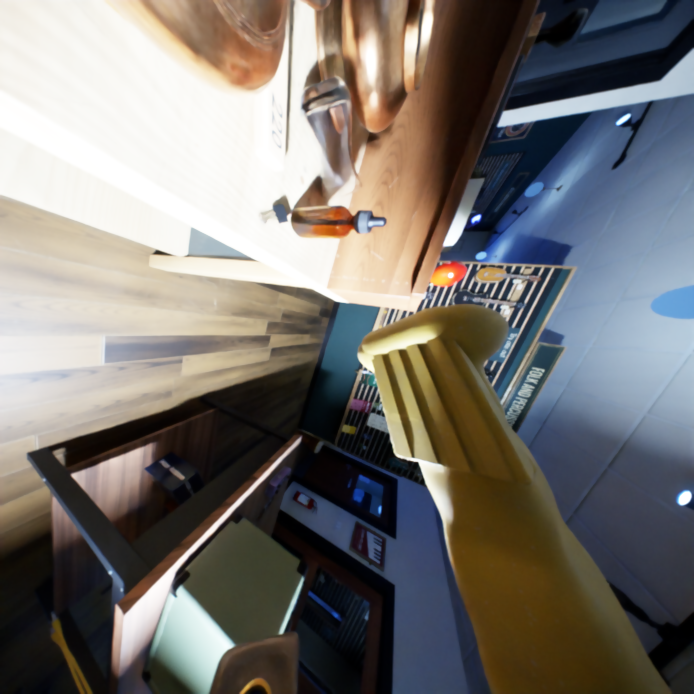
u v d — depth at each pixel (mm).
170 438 809
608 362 1505
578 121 3227
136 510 783
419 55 179
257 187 159
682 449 1008
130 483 723
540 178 4126
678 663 811
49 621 647
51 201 371
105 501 667
